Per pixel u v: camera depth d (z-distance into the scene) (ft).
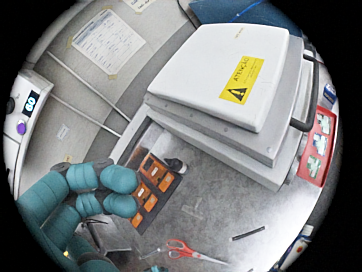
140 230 1.642
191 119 1.026
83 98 1.355
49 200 0.172
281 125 0.668
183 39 1.795
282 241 0.820
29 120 0.509
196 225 1.351
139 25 1.353
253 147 0.725
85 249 0.187
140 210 1.765
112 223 1.918
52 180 0.200
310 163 0.925
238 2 0.958
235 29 1.007
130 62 1.522
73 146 1.462
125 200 0.253
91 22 1.004
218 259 1.067
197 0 1.283
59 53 0.962
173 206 1.576
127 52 1.435
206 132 1.046
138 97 1.780
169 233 1.459
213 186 1.432
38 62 0.837
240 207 1.201
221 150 1.007
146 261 1.424
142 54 1.564
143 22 1.359
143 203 1.710
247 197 1.203
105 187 0.268
